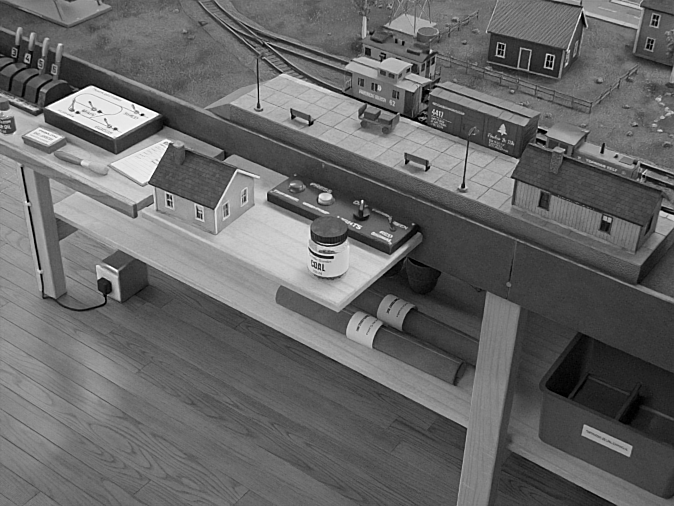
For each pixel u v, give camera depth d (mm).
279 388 2638
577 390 2203
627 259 1599
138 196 1875
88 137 2010
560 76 2171
